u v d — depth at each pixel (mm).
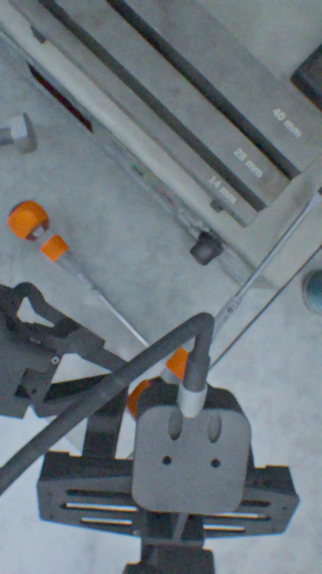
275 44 384
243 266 402
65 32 337
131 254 478
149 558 207
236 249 380
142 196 481
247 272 409
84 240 474
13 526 599
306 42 386
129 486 234
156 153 371
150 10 317
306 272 495
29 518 602
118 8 332
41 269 469
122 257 477
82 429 467
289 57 384
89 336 235
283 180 334
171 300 480
